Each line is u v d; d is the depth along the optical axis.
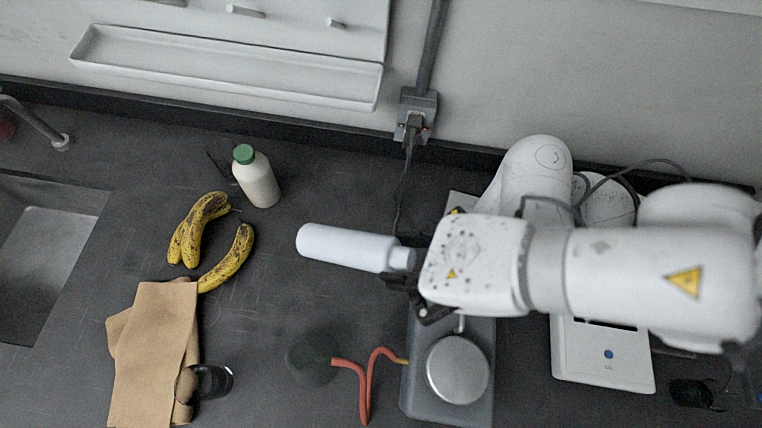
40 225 1.084
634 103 0.633
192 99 0.831
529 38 0.552
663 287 0.239
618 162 0.788
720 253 0.225
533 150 0.515
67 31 0.698
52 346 0.696
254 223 0.806
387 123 0.795
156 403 0.648
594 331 0.678
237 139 0.893
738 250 0.222
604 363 0.656
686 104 0.617
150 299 0.709
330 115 0.802
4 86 0.873
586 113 0.673
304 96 0.578
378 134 0.813
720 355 0.719
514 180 0.513
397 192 0.846
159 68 0.616
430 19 0.529
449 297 0.344
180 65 0.620
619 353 0.664
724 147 0.695
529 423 0.664
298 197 0.835
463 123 0.754
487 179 0.866
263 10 0.549
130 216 0.806
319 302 0.741
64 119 0.904
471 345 0.564
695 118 0.642
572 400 0.681
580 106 0.660
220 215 0.798
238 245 0.749
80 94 0.851
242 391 0.673
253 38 0.601
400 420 0.661
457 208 0.429
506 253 0.329
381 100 0.731
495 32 0.552
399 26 0.570
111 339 0.681
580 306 0.280
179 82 0.597
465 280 0.338
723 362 0.714
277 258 0.776
